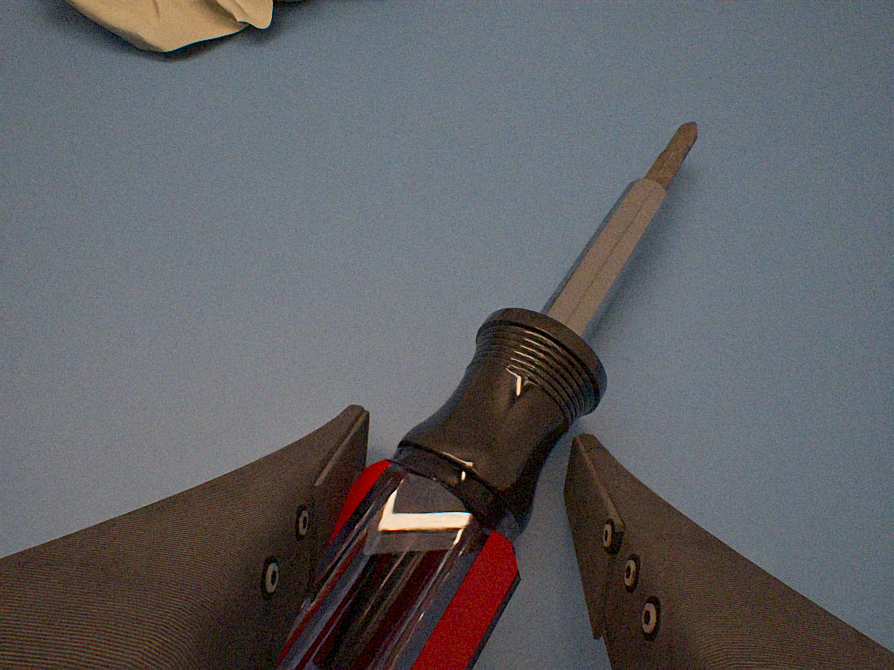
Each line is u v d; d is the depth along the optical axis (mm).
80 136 174
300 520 75
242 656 58
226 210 160
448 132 178
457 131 178
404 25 205
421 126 179
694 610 60
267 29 202
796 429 132
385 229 158
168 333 141
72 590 51
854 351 142
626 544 78
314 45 198
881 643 110
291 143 174
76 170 167
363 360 138
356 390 134
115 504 120
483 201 164
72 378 134
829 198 168
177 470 124
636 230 136
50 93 183
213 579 56
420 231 158
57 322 141
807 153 177
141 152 171
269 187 165
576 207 164
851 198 168
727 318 146
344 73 191
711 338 143
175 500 69
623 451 128
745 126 182
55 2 207
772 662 53
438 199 164
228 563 59
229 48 196
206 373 135
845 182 171
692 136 159
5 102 180
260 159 171
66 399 131
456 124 180
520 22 207
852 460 128
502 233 158
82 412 130
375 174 168
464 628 89
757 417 133
